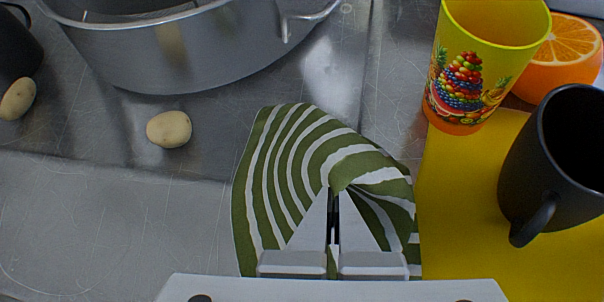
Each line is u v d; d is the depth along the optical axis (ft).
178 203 1.096
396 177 0.825
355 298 0.308
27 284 0.992
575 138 0.898
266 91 1.327
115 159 1.234
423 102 1.173
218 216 1.071
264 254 0.382
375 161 0.783
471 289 0.312
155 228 1.063
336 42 1.417
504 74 0.848
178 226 1.062
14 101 1.282
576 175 0.937
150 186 1.128
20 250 1.044
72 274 1.005
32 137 1.304
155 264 1.012
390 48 1.329
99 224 1.076
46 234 1.067
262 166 1.047
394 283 0.327
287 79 1.347
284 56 1.399
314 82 1.333
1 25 1.256
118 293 0.976
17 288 0.986
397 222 0.949
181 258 1.018
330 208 0.569
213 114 1.295
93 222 1.080
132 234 1.057
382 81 1.262
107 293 0.977
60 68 1.464
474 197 1.041
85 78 1.423
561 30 1.042
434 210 1.032
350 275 0.355
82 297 0.972
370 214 0.979
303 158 0.801
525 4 0.883
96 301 0.966
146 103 1.338
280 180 0.895
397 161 1.104
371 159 0.778
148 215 1.083
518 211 0.878
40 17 1.651
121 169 1.162
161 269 1.005
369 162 0.757
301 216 0.845
